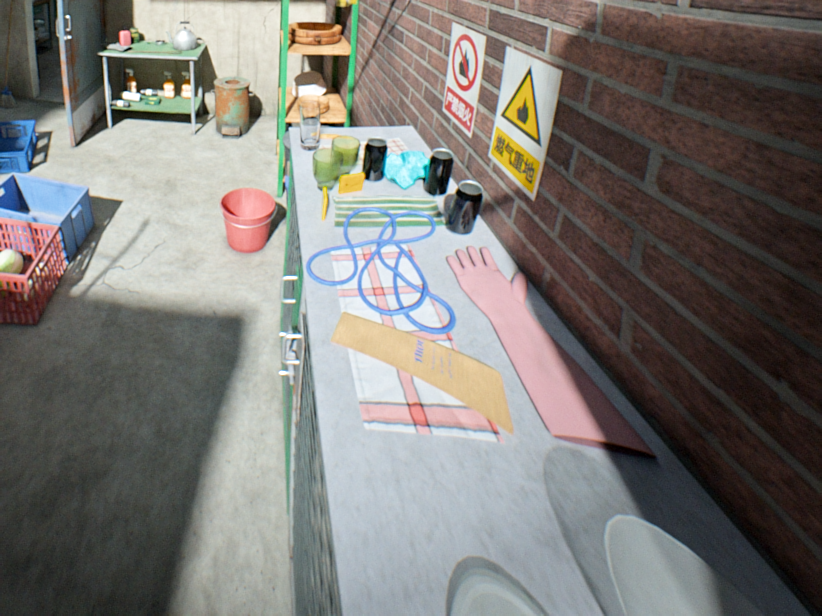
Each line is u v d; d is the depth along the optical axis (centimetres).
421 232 81.6
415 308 58.6
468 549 36.0
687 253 40.4
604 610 34.8
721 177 37.5
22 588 88.9
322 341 54.6
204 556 90.3
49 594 87.9
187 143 333.6
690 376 41.4
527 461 41.2
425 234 79.6
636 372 46.2
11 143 301.4
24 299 139.9
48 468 103.0
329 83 344.7
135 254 194.3
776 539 38.1
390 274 69.2
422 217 86.7
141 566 89.6
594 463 41.9
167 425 110.9
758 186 35.3
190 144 332.1
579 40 58.1
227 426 111.0
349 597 33.4
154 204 243.8
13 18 393.9
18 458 105.1
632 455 43.0
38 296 154.9
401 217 87.5
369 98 206.7
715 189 38.0
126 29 390.7
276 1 382.4
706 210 38.7
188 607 85.6
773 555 38.5
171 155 311.4
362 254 75.9
